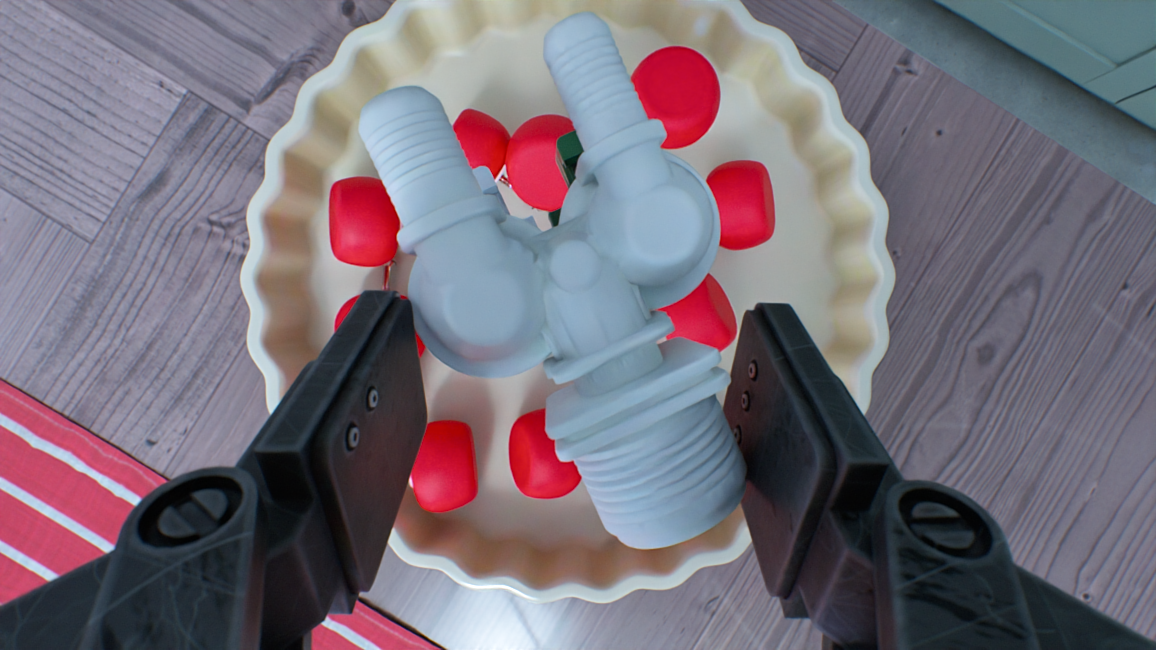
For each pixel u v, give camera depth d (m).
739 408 0.100
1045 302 0.281
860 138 0.236
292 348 0.252
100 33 0.276
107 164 0.276
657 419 0.081
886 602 0.055
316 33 0.277
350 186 0.233
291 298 0.254
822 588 0.070
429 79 0.270
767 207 0.238
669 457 0.082
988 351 0.281
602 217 0.087
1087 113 1.028
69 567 0.274
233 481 0.062
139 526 0.057
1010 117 0.281
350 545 0.073
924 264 0.280
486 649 0.277
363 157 0.270
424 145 0.080
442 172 0.081
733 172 0.237
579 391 0.092
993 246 0.281
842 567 0.066
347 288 0.269
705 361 0.081
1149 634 0.281
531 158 0.226
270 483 0.065
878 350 0.236
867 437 0.068
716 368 0.087
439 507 0.237
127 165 0.276
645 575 0.234
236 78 0.276
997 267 0.281
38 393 0.275
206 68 0.276
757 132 0.272
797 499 0.073
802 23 0.280
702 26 0.251
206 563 0.053
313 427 0.065
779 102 0.257
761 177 0.235
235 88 0.276
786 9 0.280
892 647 0.051
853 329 0.252
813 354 0.083
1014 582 0.055
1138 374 0.281
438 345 0.098
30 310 0.275
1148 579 0.281
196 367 0.276
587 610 0.278
